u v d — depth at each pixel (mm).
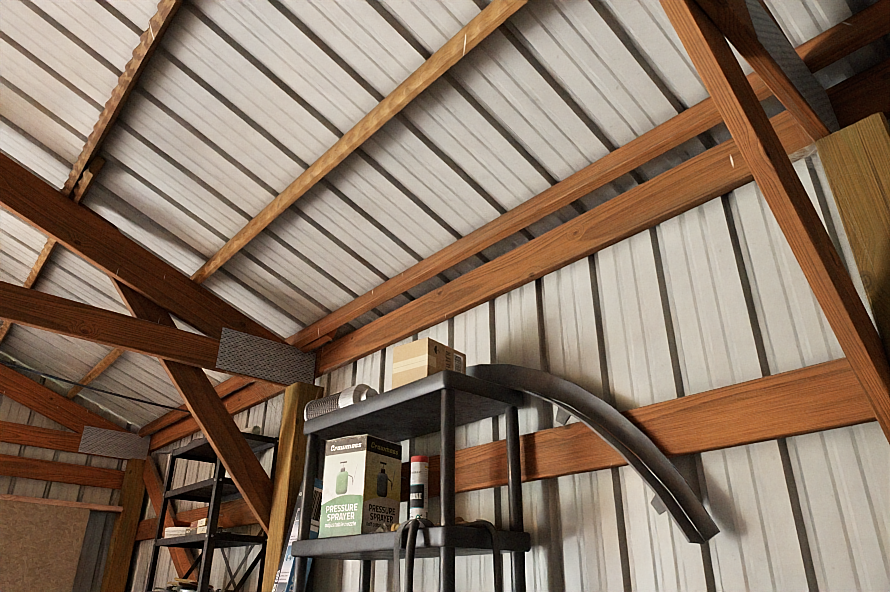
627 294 1830
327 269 2642
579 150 1865
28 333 4017
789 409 1349
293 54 1848
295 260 2649
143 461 4666
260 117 2073
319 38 1804
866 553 1187
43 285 3426
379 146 2045
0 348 4368
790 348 1424
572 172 1933
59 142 2430
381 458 2134
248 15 1780
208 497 3410
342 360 2918
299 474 2729
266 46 1849
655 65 1618
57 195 2522
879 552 1171
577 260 2018
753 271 1561
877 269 1172
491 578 1890
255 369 2868
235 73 1955
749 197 1621
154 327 2615
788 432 1336
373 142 2038
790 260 1487
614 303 1857
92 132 2229
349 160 2126
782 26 1443
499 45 1665
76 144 2414
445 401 1740
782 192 1025
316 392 2931
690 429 1512
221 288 2977
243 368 2829
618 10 1514
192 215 2600
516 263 2191
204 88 2035
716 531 1368
